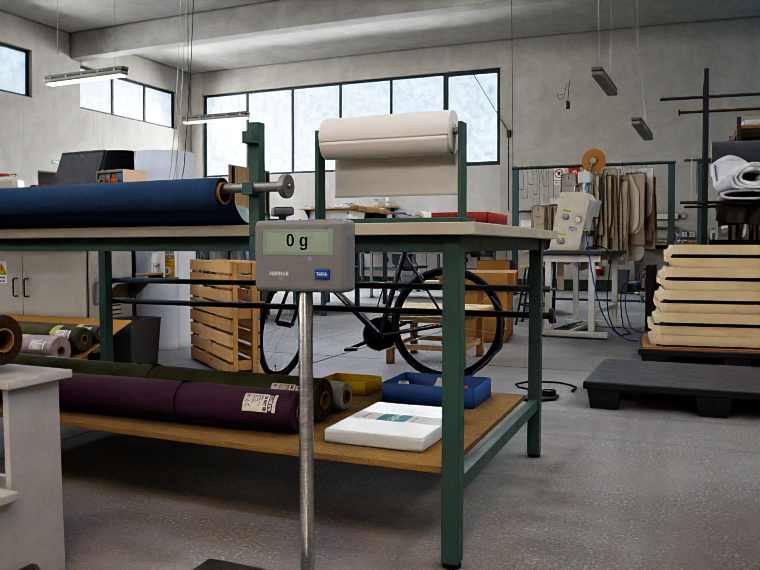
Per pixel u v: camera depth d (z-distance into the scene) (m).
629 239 9.144
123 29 12.635
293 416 2.176
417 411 2.333
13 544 1.652
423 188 1.876
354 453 2.002
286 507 2.270
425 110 14.448
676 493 2.377
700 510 2.218
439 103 14.334
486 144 14.006
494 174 13.880
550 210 9.525
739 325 4.646
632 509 2.237
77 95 13.309
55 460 1.767
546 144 13.488
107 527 2.092
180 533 2.055
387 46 14.209
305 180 15.392
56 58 12.827
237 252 10.693
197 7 11.794
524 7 11.823
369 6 10.891
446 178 1.852
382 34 13.394
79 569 1.811
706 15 12.087
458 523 1.815
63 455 2.816
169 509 2.245
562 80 13.324
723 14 12.013
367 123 1.833
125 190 1.942
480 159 14.064
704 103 5.903
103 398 2.395
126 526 2.102
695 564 1.836
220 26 11.885
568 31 13.139
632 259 9.181
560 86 13.343
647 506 2.261
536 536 2.035
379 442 2.050
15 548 1.657
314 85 15.305
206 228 1.997
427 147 1.783
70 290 4.859
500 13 12.144
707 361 5.121
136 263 5.812
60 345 4.187
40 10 11.796
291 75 15.408
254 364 4.519
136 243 2.158
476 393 2.570
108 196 1.962
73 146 13.256
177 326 5.757
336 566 1.847
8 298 5.083
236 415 2.223
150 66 15.122
